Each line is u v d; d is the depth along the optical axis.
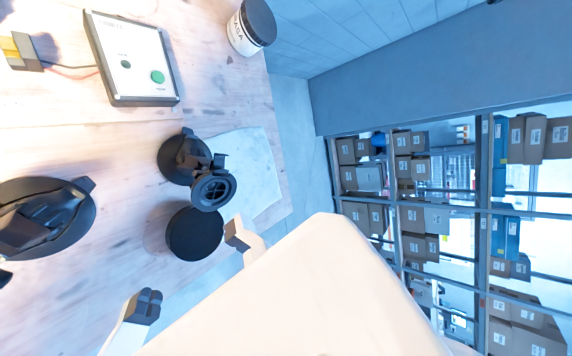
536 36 0.967
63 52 0.186
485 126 1.268
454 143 2.907
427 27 1.225
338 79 1.694
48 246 0.174
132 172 0.234
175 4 0.274
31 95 0.171
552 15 0.922
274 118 0.427
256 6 0.306
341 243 0.063
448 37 1.174
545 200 2.459
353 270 0.056
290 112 1.689
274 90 1.537
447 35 1.175
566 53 0.924
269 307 0.062
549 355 1.404
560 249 2.482
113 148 0.221
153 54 0.218
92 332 0.206
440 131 2.981
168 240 0.246
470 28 1.106
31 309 0.176
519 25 0.992
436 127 3.001
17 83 0.166
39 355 0.179
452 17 1.141
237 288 0.073
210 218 0.280
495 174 1.332
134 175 0.236
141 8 0.244
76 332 0.197
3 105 0.160
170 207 0.266
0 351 0.164
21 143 0.174
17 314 0.171
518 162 1.262
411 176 1.659
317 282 0.059
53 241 0.174
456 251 2.847
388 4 0.897
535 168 2.109
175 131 0.272
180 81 0.278
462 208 1.461
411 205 1.696
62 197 0.177
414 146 1.594
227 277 1.189
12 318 0.169
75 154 0.199
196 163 0.231
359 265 0.056
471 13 1.088
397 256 1.908
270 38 0.329
